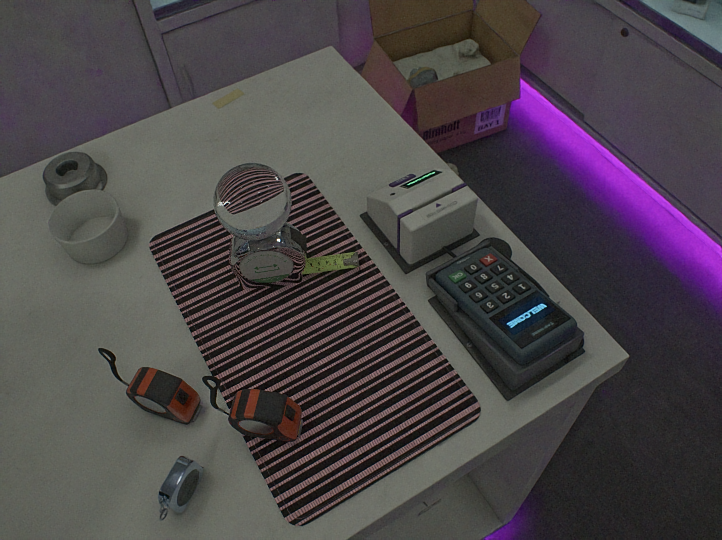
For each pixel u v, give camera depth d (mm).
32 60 1560
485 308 671
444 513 1281
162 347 716
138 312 745
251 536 593
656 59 1608
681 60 1539
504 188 1963
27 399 683
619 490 1415
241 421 613
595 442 1483
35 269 788
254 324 727
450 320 719
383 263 775
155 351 713
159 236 808
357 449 637
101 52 1644
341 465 628
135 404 676
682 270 1761
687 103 1585
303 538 591
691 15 1573
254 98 965
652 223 1863
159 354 711
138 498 617
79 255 770
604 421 1512
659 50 1587
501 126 2095
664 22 1533
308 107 949
